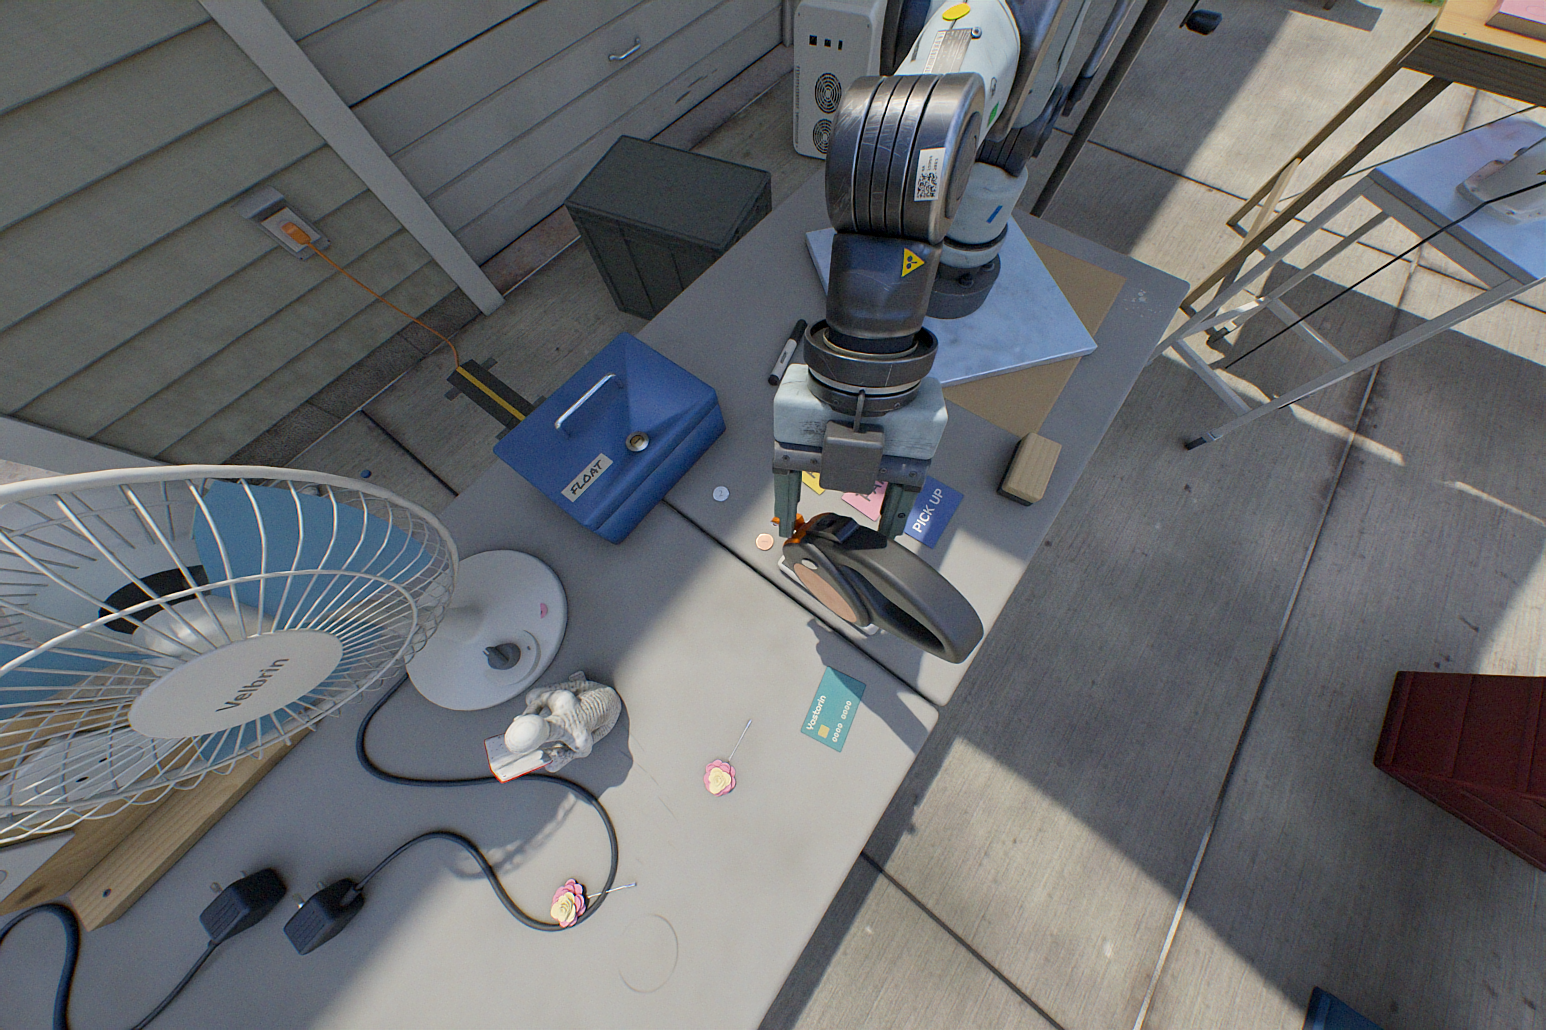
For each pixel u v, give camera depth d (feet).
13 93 2.516
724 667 1.580
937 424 0.645
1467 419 4.586
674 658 1.595
